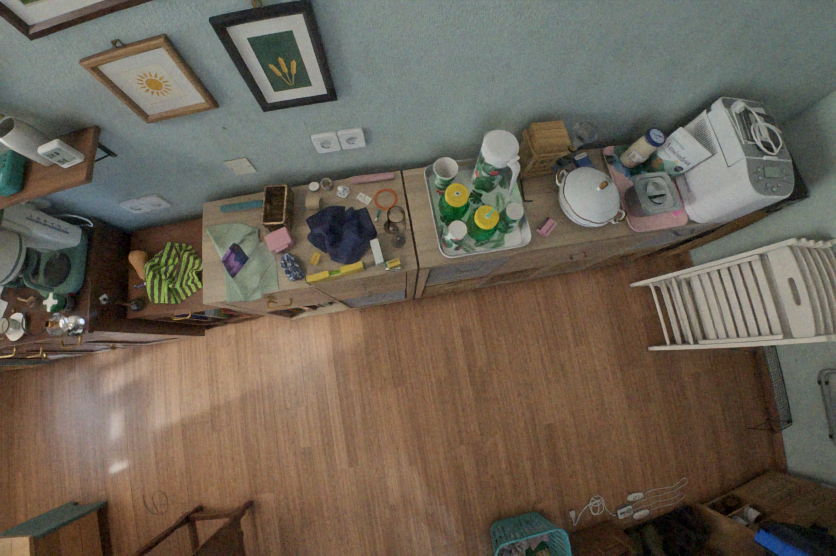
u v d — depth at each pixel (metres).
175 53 0.523
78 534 1.223
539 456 1.593
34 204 0.806
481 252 0.984
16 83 0.468
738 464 1.593
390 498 1.525
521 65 0.735
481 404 1.647
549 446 1.606
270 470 1.533
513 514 1.523
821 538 0.878
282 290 0.984
